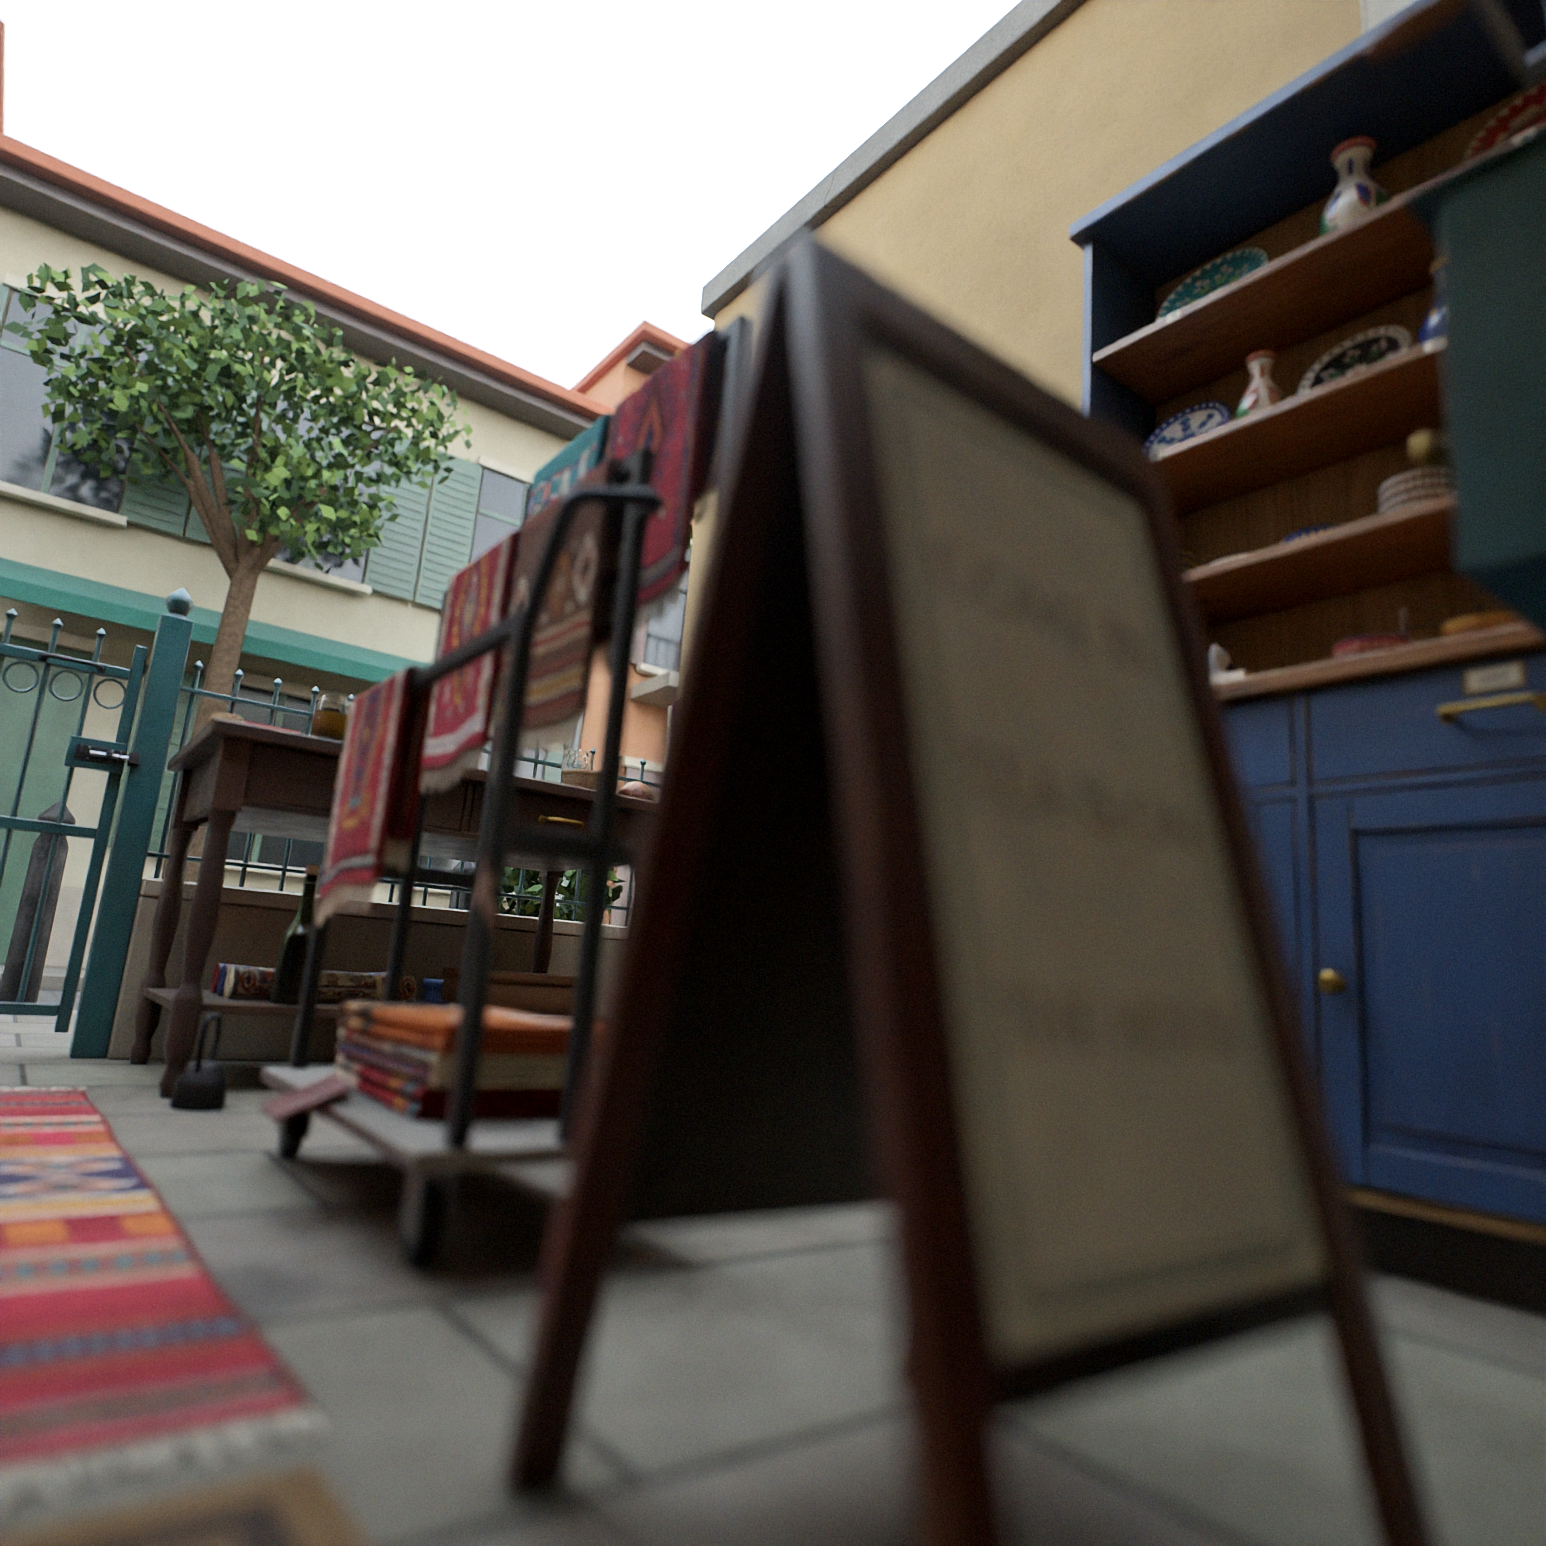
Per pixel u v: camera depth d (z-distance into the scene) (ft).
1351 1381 1.929
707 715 2.138
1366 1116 4.477
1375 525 5.410
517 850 3.661
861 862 1.559
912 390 2.122
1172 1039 1.914
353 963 9.616
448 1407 2.441
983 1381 1.336
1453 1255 4.239
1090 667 2.201
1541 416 2.576
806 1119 2.454
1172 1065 1.885
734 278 13.342
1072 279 8.692
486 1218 4.220
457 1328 2.959
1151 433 7.624
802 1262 3.919
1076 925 1.843
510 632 3.836
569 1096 3.659
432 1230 3.445
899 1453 2.378
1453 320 2.791
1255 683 5.156
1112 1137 1.702
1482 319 2.732
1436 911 4.388
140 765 8.813
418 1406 2.434
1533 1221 3.979
